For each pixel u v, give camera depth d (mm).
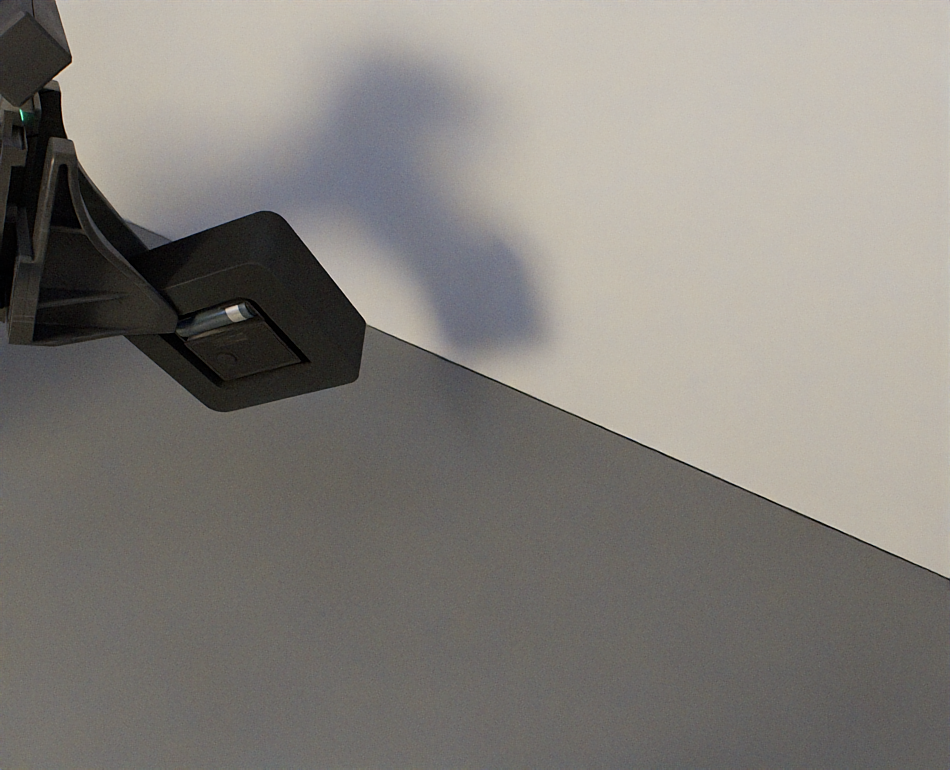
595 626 569
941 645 589
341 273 823
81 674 481
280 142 772
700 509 683
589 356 722
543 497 670
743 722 517
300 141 759
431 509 641
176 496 614
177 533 585
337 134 733
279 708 484
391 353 807
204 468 643
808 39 500
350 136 727
